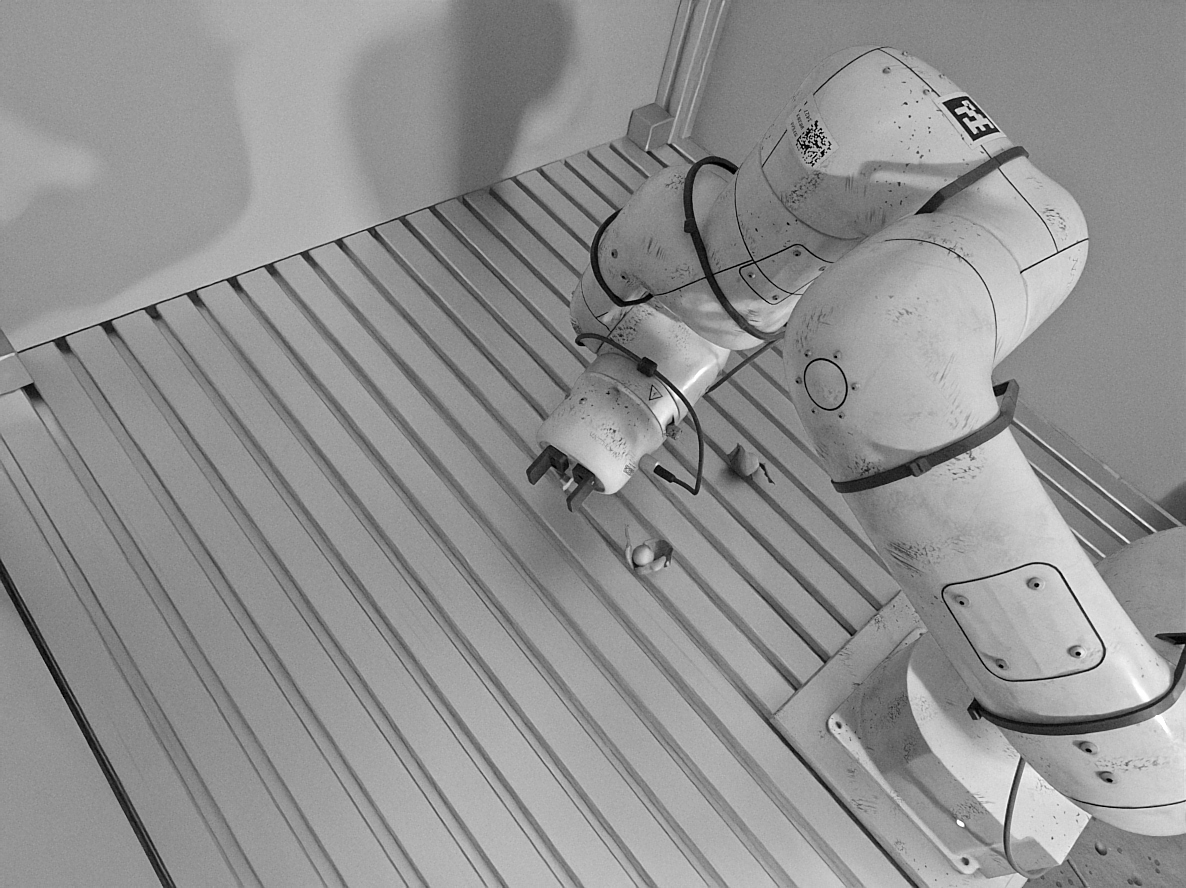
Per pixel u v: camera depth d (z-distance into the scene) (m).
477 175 0.845
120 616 0.535
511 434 0.695
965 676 0.335
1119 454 0.775
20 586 0.535
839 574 0.659
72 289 0.631
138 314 0.682
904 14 0.732
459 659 0.559
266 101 0.627
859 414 0.302
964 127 0.343
